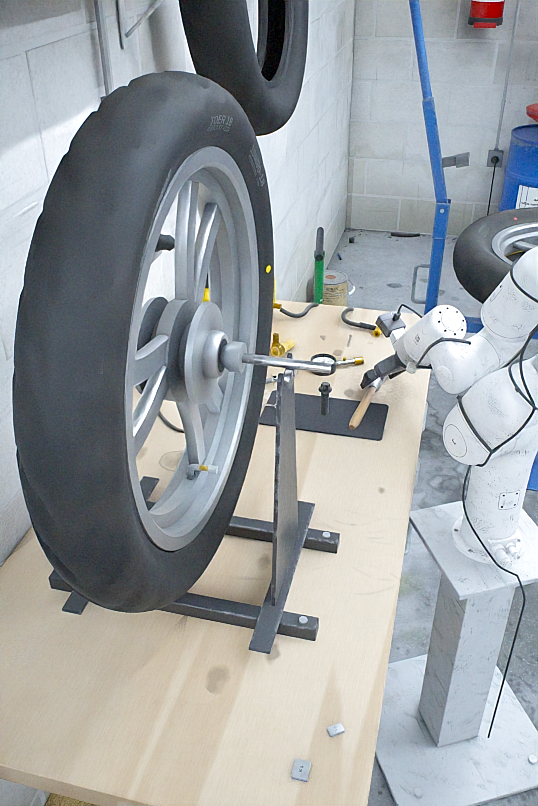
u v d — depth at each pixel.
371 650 1.001
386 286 3.627
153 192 0.658
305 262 3.246
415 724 1.677
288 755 0.879
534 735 1.650
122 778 0.858
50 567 1.136
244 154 0.939
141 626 1.040
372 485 1.285
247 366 1.132
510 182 3.581
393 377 1.553
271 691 0.951
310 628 1.004
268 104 1.577
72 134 1.189
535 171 3.454
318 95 3.056
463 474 2.430
